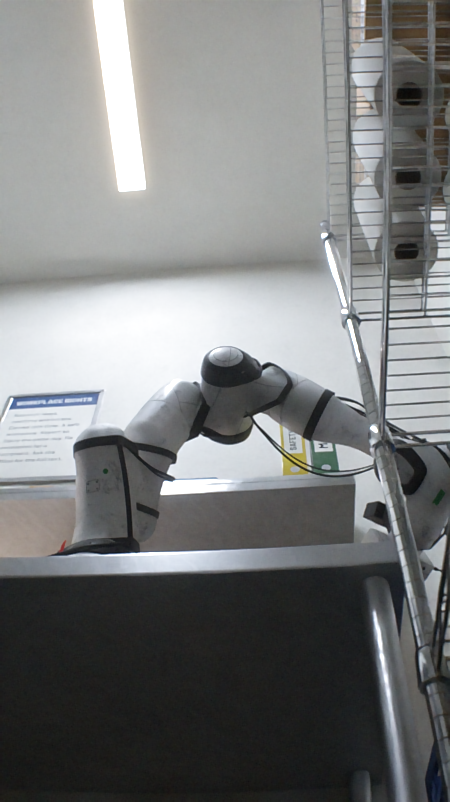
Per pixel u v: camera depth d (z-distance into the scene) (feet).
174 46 8.966
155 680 3.621
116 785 4.247
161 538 5.483
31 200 10.100
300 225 10.289
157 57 9.043
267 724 3.833
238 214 10.212
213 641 3.441
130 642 3.456
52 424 7.653
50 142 9.651
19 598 3.303
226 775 4.148
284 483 5.247
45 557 3.315
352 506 5.296
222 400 4.977
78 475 4.271
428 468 4.370
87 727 3.884
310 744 3.948
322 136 9.593
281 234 10.366
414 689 4.785
